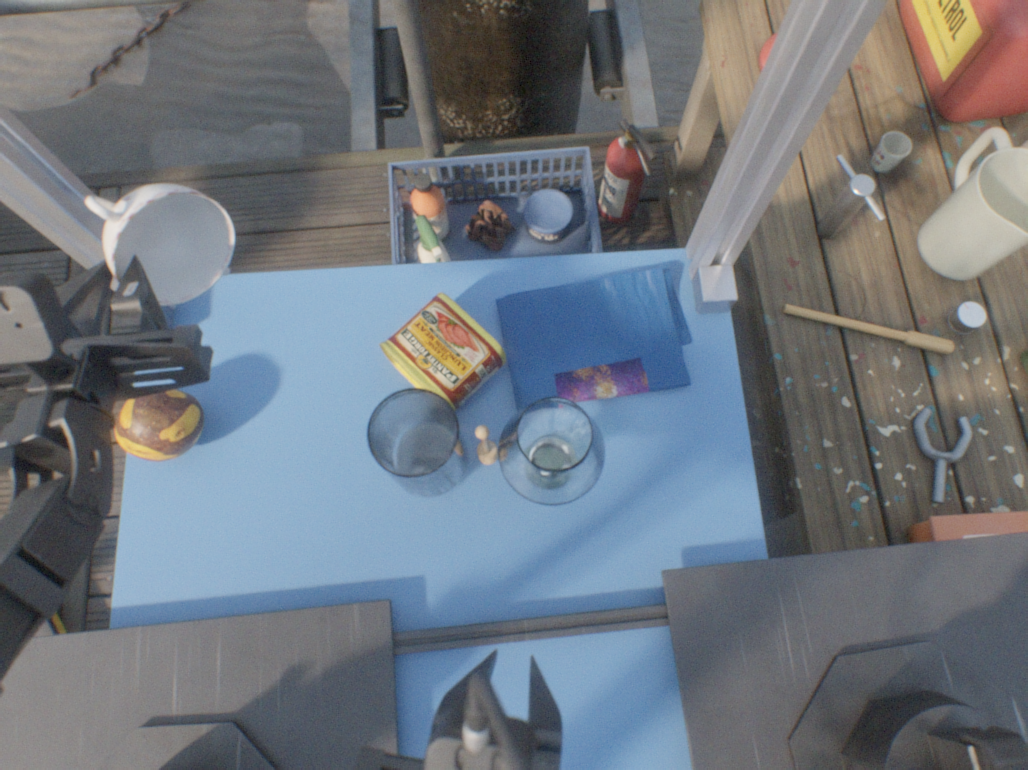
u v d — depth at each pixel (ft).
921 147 3.573
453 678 2.311
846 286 3.367
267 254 5.344
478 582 2.394
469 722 1.050
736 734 2.175
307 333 2.652
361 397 2.580
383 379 2.599
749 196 2.220
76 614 4.636
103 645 2.269
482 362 2.432
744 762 2.153
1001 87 3.337
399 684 2.308
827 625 2.260
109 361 1.670
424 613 2.368
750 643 2.248
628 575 2.395
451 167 5.019
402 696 2.297
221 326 2.664
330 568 2.413
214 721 2.202
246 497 2.483
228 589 2.397
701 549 2.416
